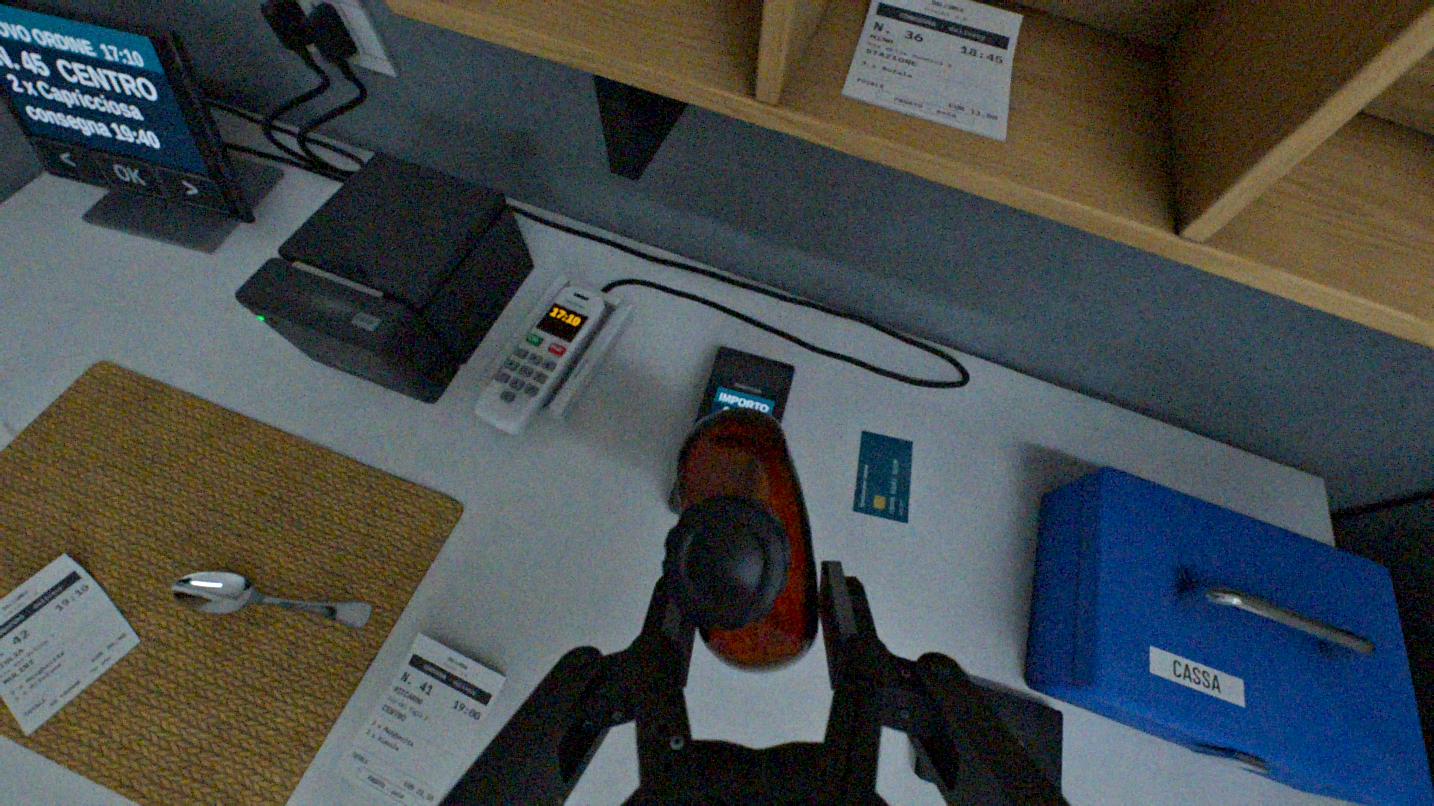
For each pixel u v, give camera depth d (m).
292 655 0.395
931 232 0.468
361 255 0.438
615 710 0.138
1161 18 0.276
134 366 0.488
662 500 0.475
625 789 0.379
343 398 0.492
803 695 0.416
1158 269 0.421
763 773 0.110
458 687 0.395
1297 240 0.227
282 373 0.497
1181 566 0.395
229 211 0.526
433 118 0.561
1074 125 0.248
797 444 0.511
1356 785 0.338
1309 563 0.405
